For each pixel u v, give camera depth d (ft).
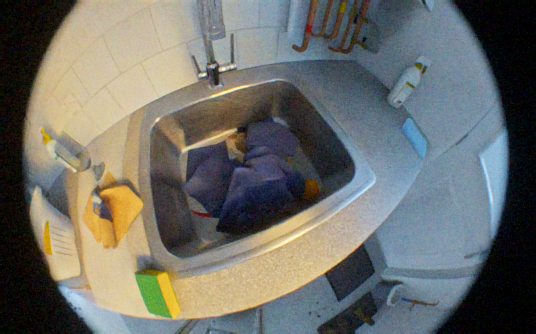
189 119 1.328
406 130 1.213
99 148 0.940
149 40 0.718
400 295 1.515
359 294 2.383
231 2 0.773
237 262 0.666
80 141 0.822
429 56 0.722
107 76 0.674
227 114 1.518
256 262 0.682
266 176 1.214
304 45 1.247
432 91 0.939
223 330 1.714
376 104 1.387
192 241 1.026
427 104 1.105
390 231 2.650
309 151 1.560
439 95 0.846
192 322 1.040
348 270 2.799
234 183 1.180
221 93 1.275
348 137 1.089
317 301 2.432
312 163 1.578
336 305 2.305
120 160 0.902
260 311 1.843
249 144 1.365
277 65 1.546
